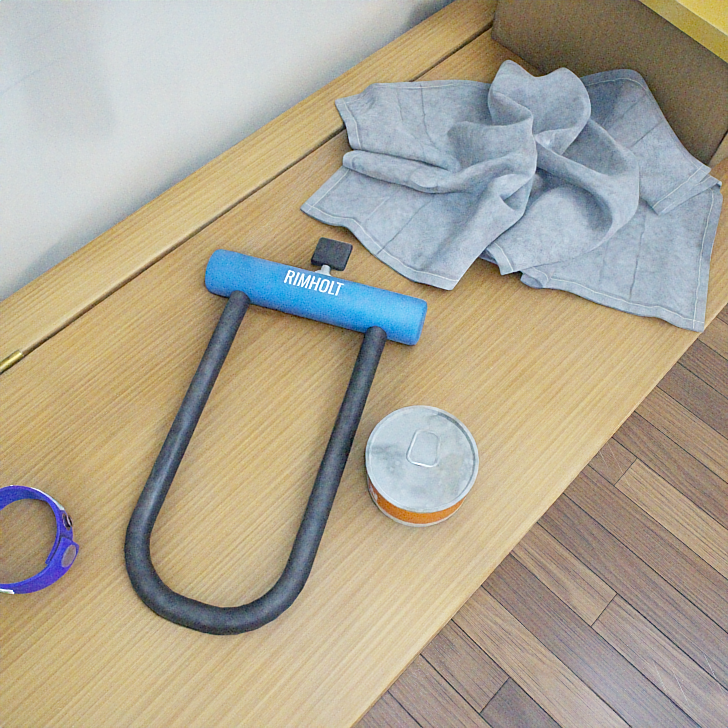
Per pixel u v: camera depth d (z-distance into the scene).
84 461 0.436
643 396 0.463
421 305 0.456
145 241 0.521
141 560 0.393
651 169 0.532
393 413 0.413
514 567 0.867
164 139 0.540
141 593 0.385
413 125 0.579
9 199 0.471
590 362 0.474
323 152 0.567
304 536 0.397
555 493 0.429
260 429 0.448
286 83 0.602
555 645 0.822
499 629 0.831
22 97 0.430
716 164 0.560
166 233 0.525
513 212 0.494
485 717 0.784
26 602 0.394
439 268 0.490
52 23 0.413
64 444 0.442
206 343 0.479
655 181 0.530
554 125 0.552
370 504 0.424
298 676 0.377
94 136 0.489
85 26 0.430
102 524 0.417
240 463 0.437
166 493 0.416
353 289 0.461
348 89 0.604
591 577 0.861
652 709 0.789
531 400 0.459
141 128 0.516
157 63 0.489
